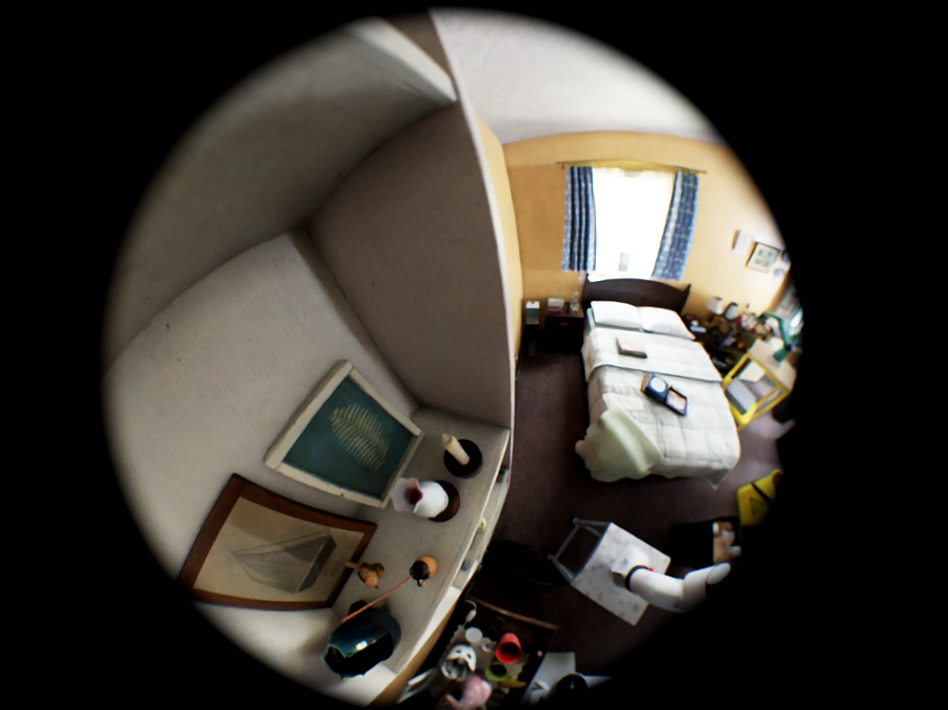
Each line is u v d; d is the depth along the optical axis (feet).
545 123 2.161
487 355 0.746
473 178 0.302
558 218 4.744
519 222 5.492
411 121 0.209
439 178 0.325
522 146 3.382
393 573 0.658
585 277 5.665
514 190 4.666
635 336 4.279
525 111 1.739
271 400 0.576
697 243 2.333
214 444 0.343
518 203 4.970
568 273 6.038
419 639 0.342
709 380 2.267
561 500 3.721
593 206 3.640
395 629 0.350
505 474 2.259
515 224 5.489
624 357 4.014
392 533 0.855
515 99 1.368
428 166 0.306
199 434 0.296
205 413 0.327
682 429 2.155
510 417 1.066
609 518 2.831
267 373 0.558
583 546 2.631
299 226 0.552
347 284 0.780
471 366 0.850
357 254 0.613
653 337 3.935
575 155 2.921
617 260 4.512
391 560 0.722
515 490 4.373
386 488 1.041
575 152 2.849
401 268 0.593
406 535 0.835
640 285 4.558
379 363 1.145
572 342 6.890
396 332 0.908
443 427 1.365
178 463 0.201
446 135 0.236
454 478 1.055
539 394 6.426
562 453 4.654
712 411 1.872
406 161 0.306
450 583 0.586
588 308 6.456
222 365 0.391
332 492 0.711
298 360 0.683
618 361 4.015
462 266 0.500
